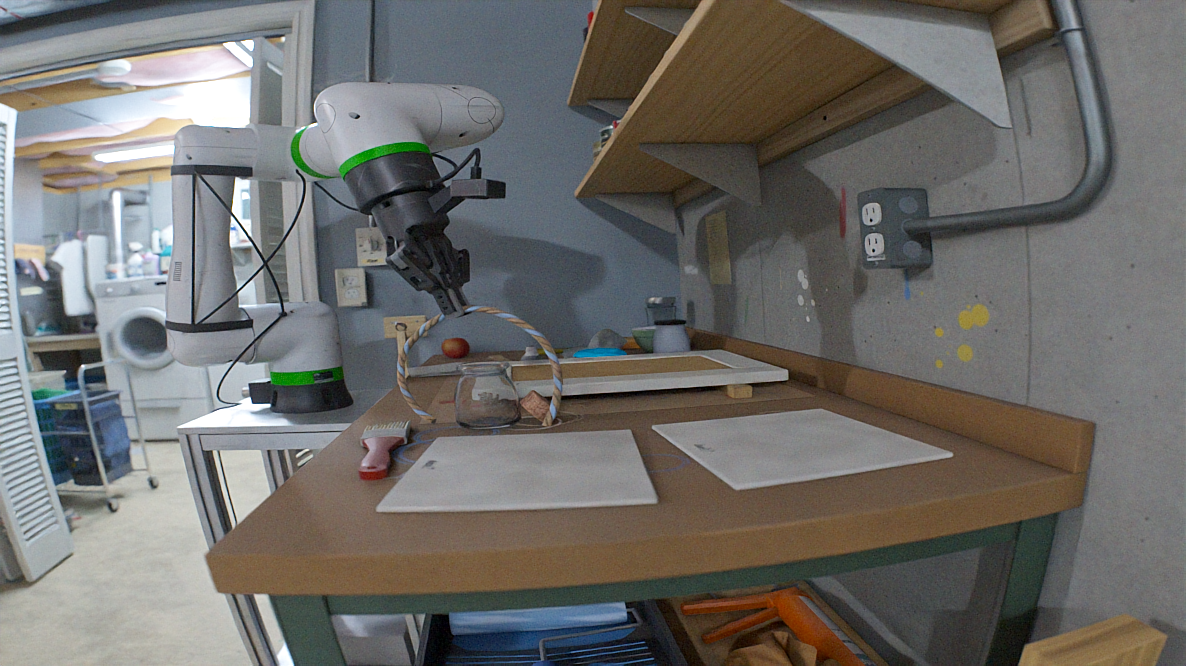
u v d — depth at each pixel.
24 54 1.343
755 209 1.059
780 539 0.377
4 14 1.208
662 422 0.693
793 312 0.953
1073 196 0.384
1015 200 0.467
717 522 0.388
